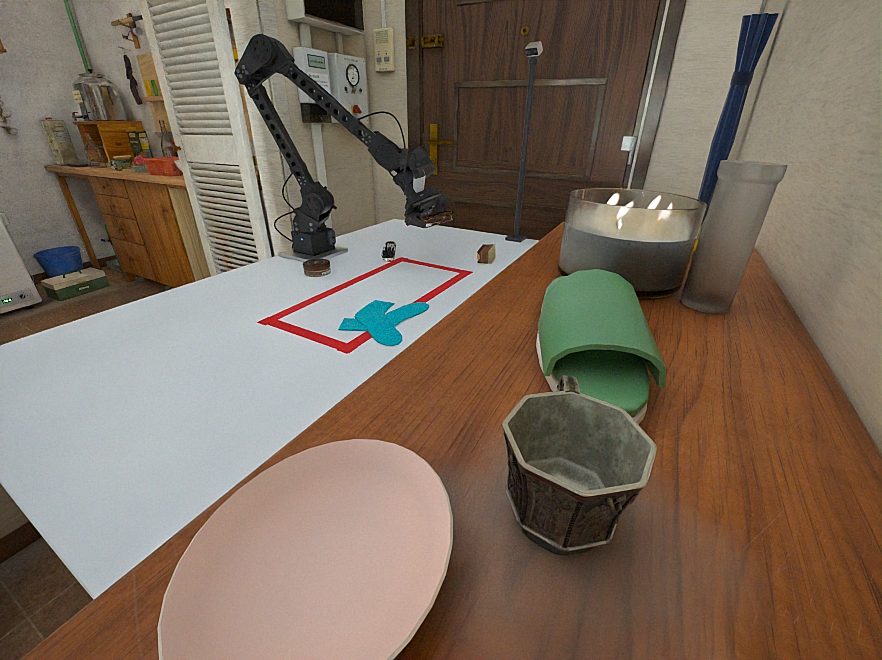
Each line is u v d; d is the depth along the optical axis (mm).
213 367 672
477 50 1639
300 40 1546
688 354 339
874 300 293
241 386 625
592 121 1547
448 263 1185
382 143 1054
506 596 163
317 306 899
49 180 2922
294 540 178
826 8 583
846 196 380
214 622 140
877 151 340
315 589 160
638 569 173
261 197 2644
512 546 183
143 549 382
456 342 353
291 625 148
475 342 353
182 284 2615
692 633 150
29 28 2620
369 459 204
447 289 1000
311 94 1021
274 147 1593
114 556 375
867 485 214
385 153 1050
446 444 241
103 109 2743
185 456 492
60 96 2857
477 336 363
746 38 938
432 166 982
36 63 2698
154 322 819
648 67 1389
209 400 592
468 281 1053
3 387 610
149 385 623
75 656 140
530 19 1503
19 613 973
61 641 144
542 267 540
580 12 1419
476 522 194
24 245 2885
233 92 1553
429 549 165
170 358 695
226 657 131
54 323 2414
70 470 467
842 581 167
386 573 165
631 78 1429
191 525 189
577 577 170
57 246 3061
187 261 2480
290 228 1744
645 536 187
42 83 2752
